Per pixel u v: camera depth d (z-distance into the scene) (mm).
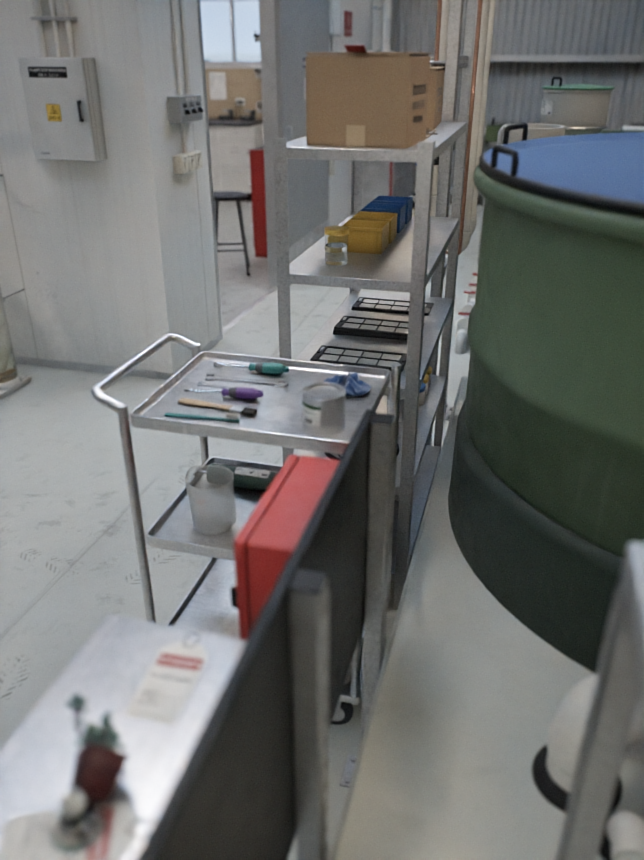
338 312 2655
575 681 1528
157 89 3537
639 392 1303
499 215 1576
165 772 929
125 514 2894
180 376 1902
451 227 2521
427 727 1423
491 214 1637
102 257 3864
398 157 1786
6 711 2027
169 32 3584
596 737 901
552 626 1601
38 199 3813
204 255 4276
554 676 1540
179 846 683
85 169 3673
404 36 8330
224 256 6605
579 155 1895
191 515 1860
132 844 844
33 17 3364
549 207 1334
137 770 932
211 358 2024
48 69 3383
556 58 7892
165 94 3617
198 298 4266
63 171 3708
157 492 3040
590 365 1368
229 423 1674
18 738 976
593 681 1226
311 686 1020
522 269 1491
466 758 1361
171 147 3739
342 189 7189
